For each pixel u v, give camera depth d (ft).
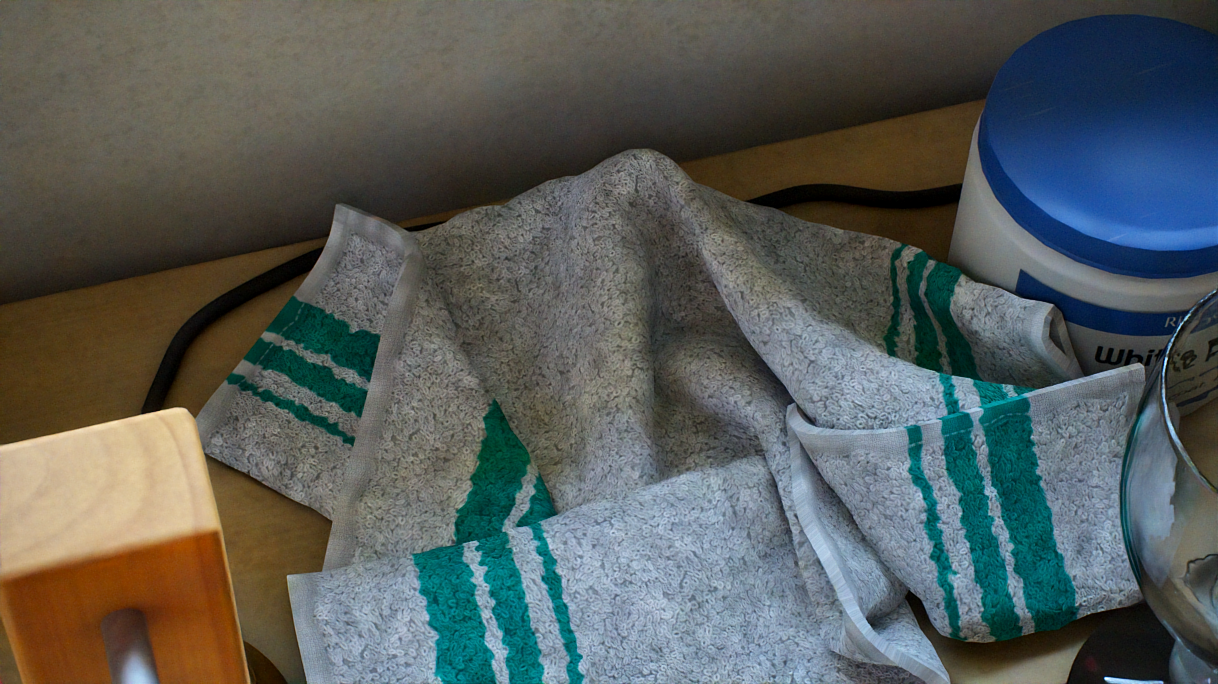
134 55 2.609
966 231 2.635
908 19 2.923
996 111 2.555
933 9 2.922
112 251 2.836
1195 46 2.618
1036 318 2.529
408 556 2.515
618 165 2.685
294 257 2.820
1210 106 2.570
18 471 1.432
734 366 2.634
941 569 2.471
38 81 2.599
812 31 2.890
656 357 2.689
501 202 2.876
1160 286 2.492
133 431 1.451
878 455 2.464
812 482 2.529
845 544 2.494
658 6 2.782
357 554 2.549
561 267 2.730
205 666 1.514
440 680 2.450
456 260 2.762
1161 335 2.543
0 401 2.690
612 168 2.687
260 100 2.716
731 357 2.655
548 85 2.831
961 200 2.661
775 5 2.837
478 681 2.451
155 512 1.417
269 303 2.779
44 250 2.802
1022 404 2.495
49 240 2.792
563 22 2.758
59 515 1.414
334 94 2.742
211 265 2.810
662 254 2.713
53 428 2.670
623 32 2.799
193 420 1.464
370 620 2.461
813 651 2.506
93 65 2.604
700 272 2.731
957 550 2.474
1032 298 2.560
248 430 2.635
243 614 2.536
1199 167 2.518
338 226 2.777
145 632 1.438
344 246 2.772
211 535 1.414
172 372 2.698
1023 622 2.502
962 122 2.967
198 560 1.423
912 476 2.463
